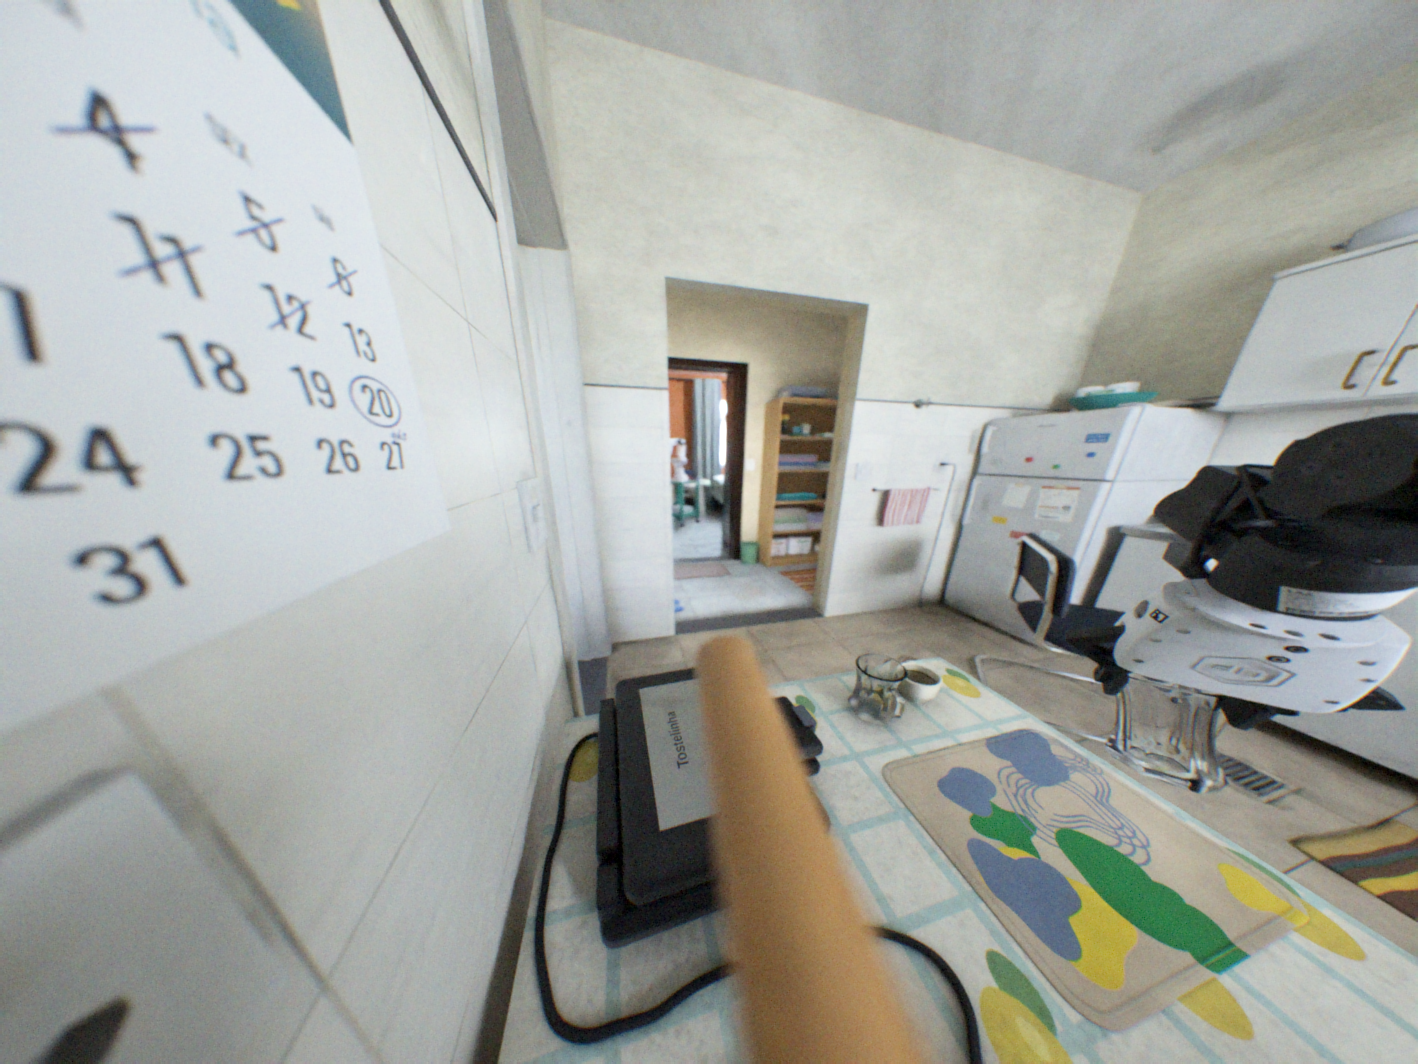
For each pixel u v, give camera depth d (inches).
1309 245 52.01
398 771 6.91
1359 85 47.66
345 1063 5.28
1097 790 15.44
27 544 2.63
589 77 43.56
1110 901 11.58
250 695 4.37
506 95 25.25
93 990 2.78
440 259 10.34
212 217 4.05
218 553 3.86
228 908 3.70
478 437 12.16
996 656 67.04
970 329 67.84
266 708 4.54
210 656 3.98
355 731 5.94
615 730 15.56
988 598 77.03
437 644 8.63
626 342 54.03
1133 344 70.25
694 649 68.54
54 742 2.88
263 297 4.58
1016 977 9.89
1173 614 9.60
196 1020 3.38
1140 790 15.50
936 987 9.69
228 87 4.35
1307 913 11.31
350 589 6.06
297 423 4.93
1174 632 9.75
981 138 56.08
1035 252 65.97
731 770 2.33
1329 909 11.45
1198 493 9.96
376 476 6.45
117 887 2.94
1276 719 46.44
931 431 73.31
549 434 51.06
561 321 46.95
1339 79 46.94
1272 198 54.59
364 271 6.55
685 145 48.03
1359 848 34.12
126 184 3.34
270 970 4.06
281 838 4.60
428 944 7.42
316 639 5.34
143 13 3.56
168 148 3.69
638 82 44.81
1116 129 54.35
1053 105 50.73
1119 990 9.64
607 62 43.52
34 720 2.79
